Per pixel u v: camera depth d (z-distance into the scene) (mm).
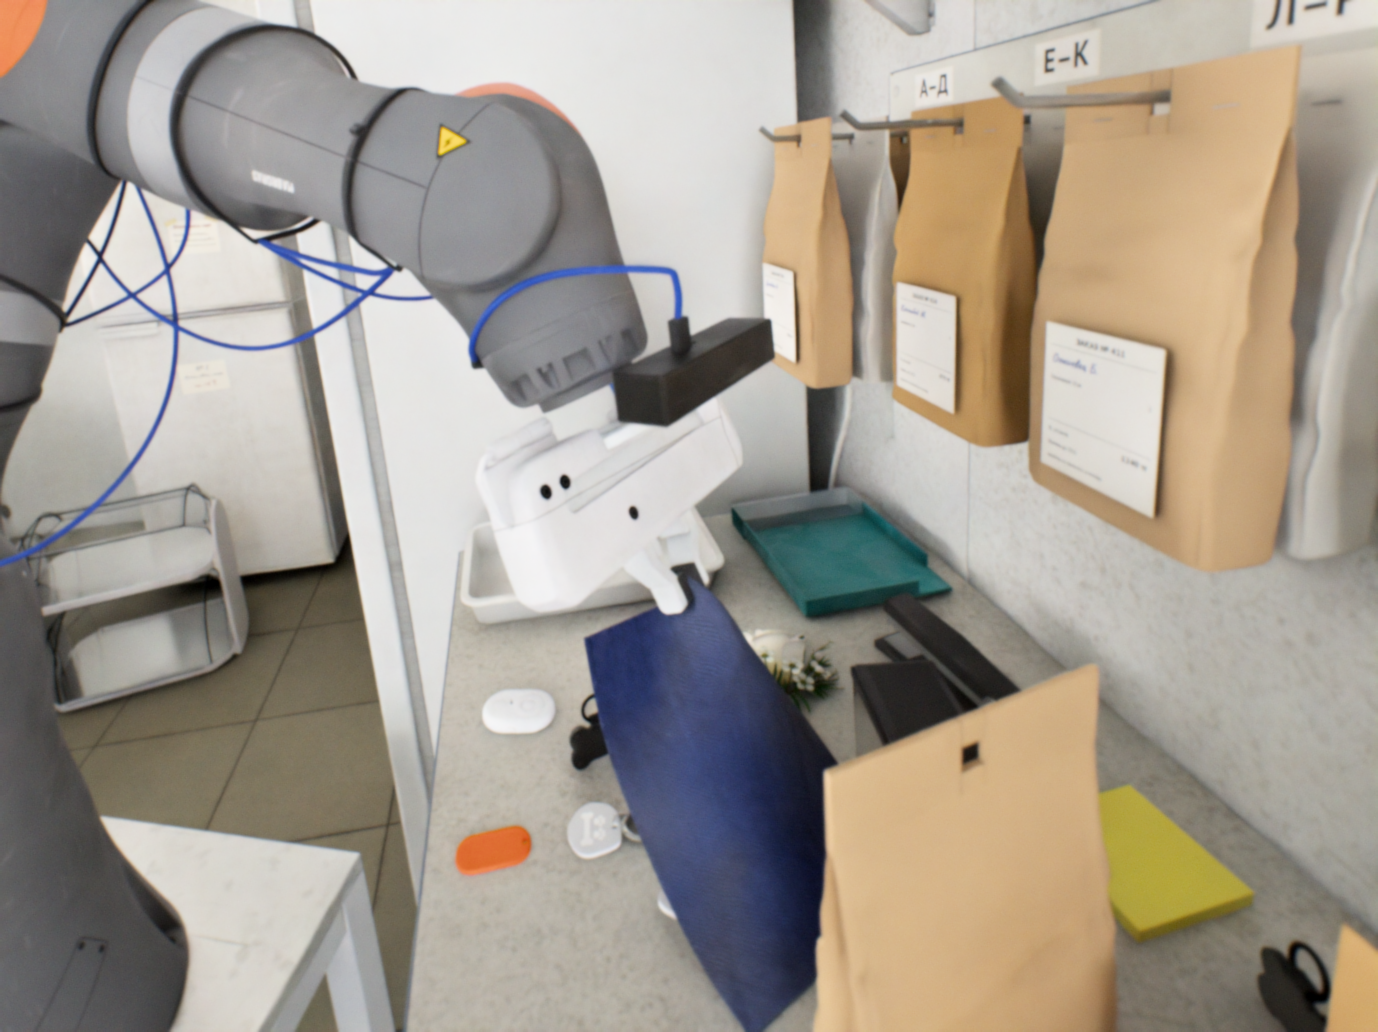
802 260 635
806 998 382
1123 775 494
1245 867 427
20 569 500
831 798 241
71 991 505
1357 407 334
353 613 2351
